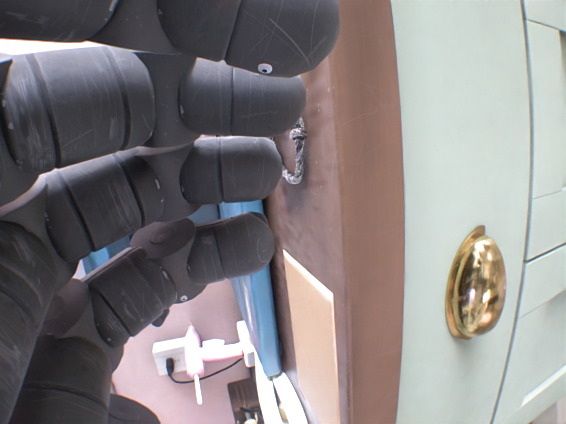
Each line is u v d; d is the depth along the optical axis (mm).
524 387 302
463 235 217
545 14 219
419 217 200
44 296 62
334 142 148
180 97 74
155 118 72
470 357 248
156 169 93
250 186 102
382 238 162
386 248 163
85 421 62
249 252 110
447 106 194
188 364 542
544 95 229
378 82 147
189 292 113
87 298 85
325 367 208
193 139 84
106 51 62
